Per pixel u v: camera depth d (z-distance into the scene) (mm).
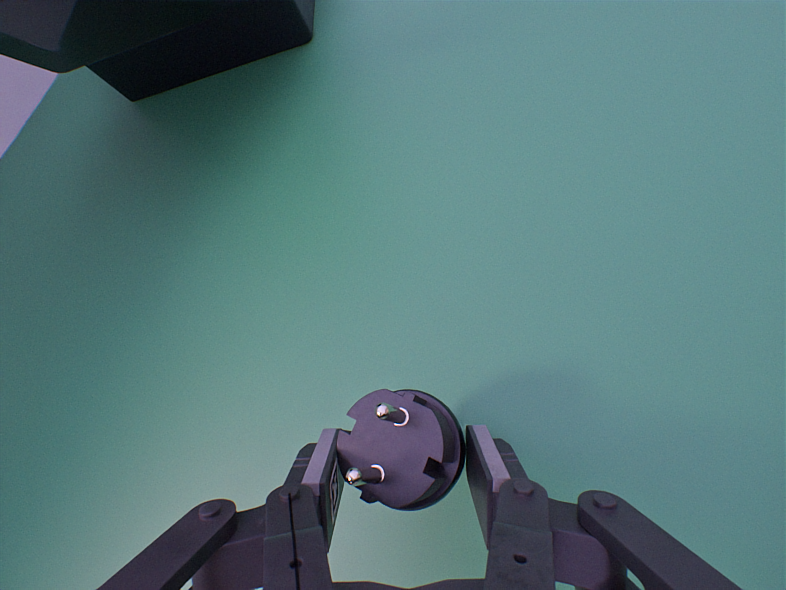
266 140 317
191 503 230
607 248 210
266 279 270
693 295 191
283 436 227
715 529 160
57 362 301
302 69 334
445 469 141
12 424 293
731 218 197
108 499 247
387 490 126
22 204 390
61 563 242
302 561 79
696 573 80
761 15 230
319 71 327
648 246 204
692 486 166
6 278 356
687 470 169
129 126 381
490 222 235
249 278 274
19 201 393
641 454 175
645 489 171
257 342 254
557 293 210
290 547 83
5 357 320
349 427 218
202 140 341
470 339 215
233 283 277
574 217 221
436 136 269
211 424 244
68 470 264
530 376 200
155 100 383
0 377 314
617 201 217
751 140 207
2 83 422
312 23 346
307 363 239
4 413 299
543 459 186
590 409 187
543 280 214
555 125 245
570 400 191
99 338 297
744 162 205
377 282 244
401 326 229
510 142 250
